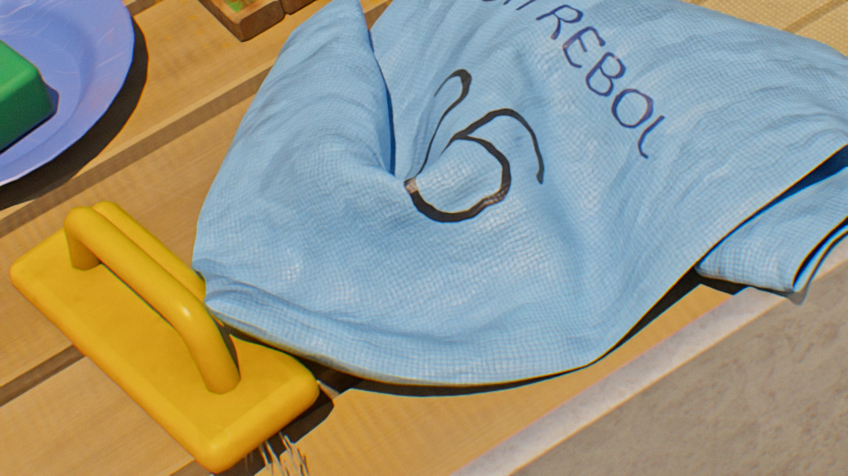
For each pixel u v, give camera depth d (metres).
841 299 1.060
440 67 1.172
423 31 1.200
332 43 1.184
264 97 1.191
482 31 1.160
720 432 1.063
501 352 1.051
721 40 1.129
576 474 1.022
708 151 1.075
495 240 1.087
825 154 1.055
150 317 1.078
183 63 1.260
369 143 1.123
